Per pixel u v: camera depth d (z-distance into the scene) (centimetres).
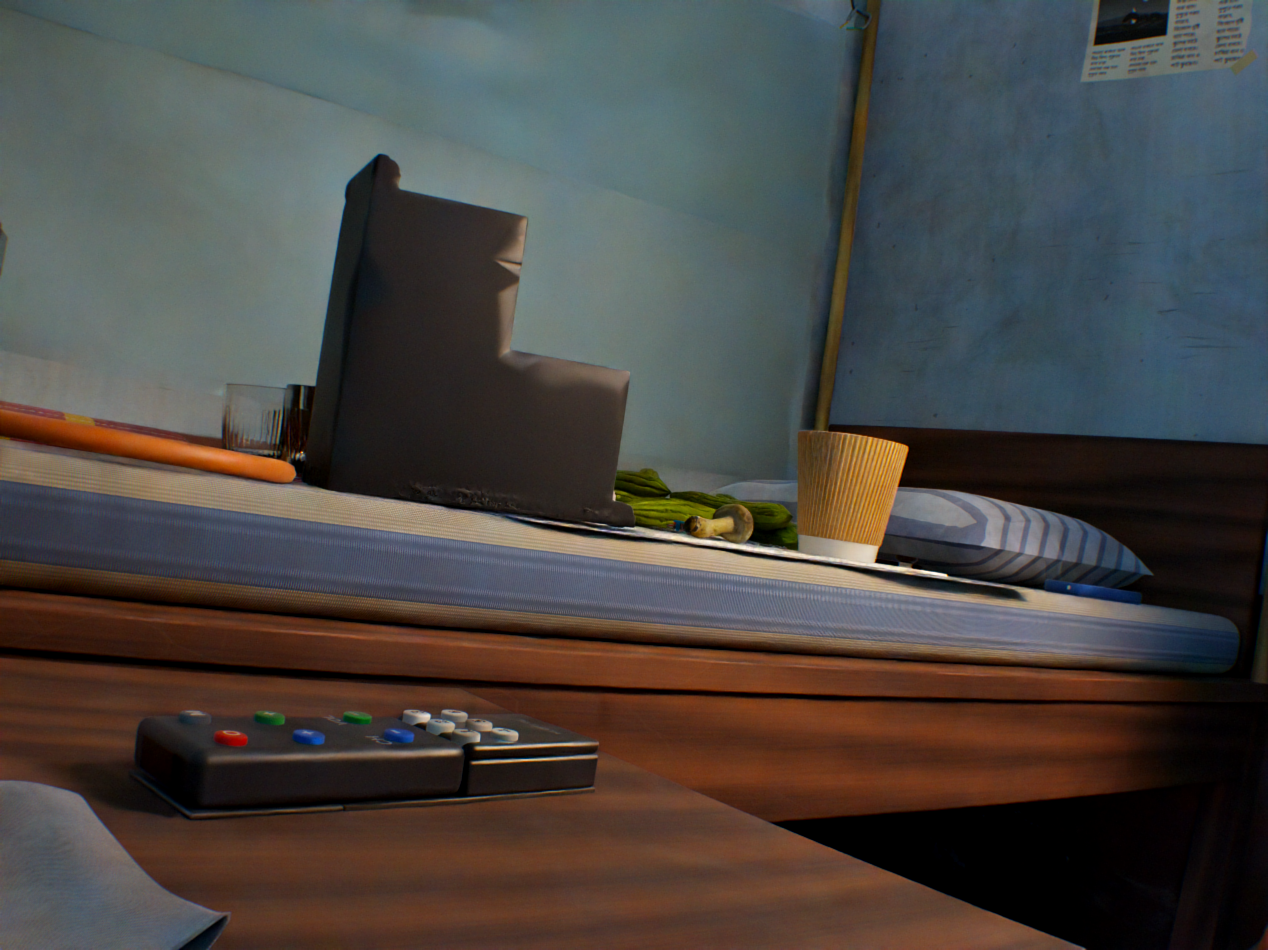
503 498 83.6
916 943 31.8
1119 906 151.7
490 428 82.8
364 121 156.9
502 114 169.3
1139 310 161.4
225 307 148.1
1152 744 118.5
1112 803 155.3
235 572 64.1
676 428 192.8
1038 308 176.1
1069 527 138.9
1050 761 106.7
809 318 208.4
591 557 78.3
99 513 59.3
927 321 194.2
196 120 143.3
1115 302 164.8
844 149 210.6
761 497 160.0
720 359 197.1
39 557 57.7
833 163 209.2
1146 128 162.7
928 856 179.8
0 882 23.8
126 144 138.4
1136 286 162.1
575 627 78.6
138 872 25.0
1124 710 114.1
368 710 54.2
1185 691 120.7
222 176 146.1
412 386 80.2
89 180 136.2
